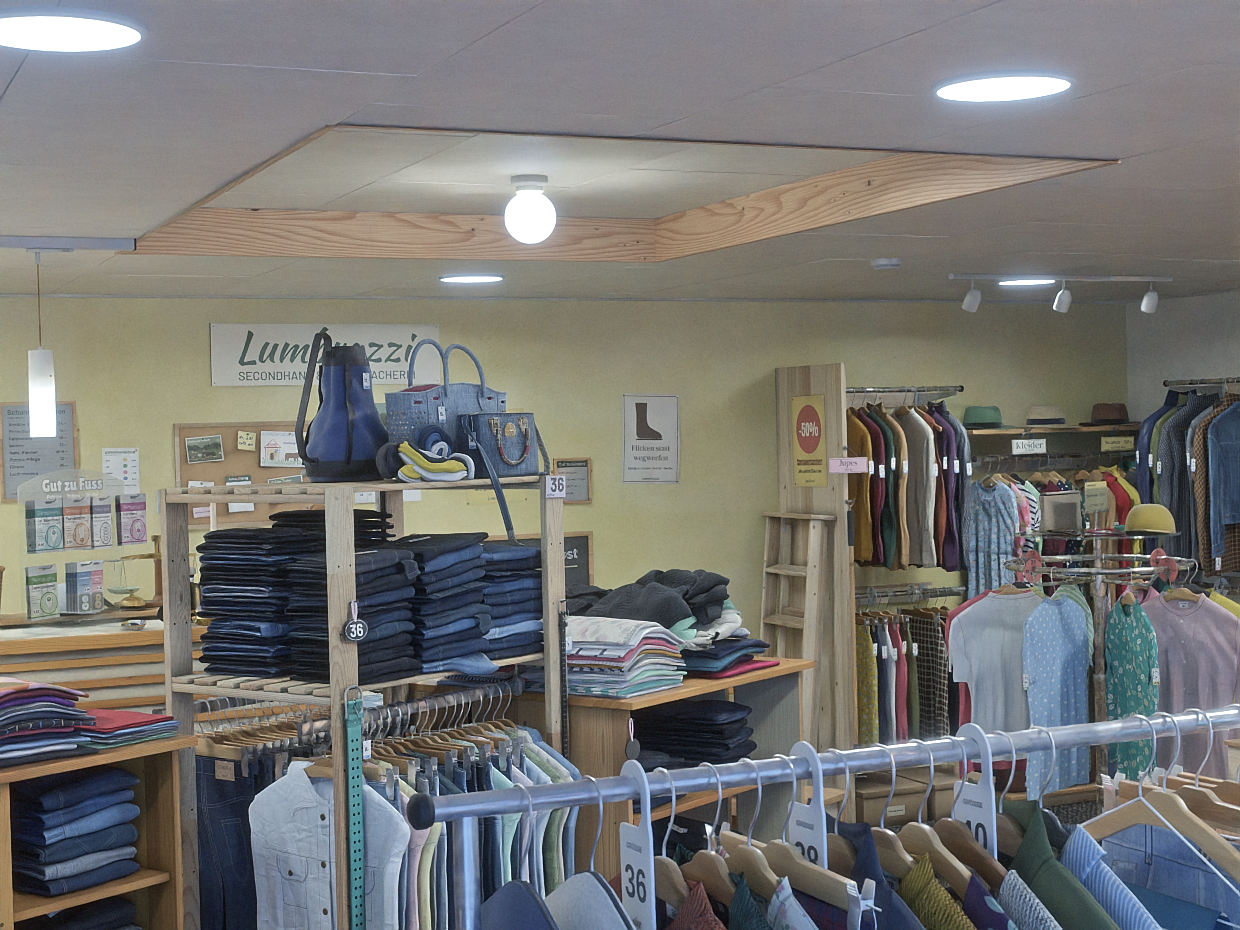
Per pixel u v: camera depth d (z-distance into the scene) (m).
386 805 3.882
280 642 4.162
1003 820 2.022
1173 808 2.109
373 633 3.963
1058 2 2.660
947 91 3.298
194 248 5.913
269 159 3.965
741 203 5.991
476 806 1.766
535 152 4.950
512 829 4.133
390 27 2.713
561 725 4.454
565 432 8.320
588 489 8.357
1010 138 3.942
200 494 4.087
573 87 3.229
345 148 4.794
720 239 6.132
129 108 3.317
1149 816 2.147
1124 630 6.534
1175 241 6.385
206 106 3.316
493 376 8.174
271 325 7.744
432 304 8.054
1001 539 8.768
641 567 8.481
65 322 7.411
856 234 5.868
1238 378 8.423
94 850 3.900
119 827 3.960
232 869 4.276
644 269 6.943
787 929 1.810
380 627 3.978
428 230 6.240
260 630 4.108
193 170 4.100
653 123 3.634
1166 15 2.766
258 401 7.738
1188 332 9.214
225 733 4.413
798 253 6.460
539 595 4.457
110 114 3.374
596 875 1.819
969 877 1.907
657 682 4.521
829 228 5.667
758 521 8.734
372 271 6.741
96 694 5.884
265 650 4.127
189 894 4.199
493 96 3.296
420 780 3.983
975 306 7.537
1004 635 6.809
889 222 5.540
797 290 8.252
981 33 2.862
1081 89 3.376
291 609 4.070
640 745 4.877
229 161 3.980
